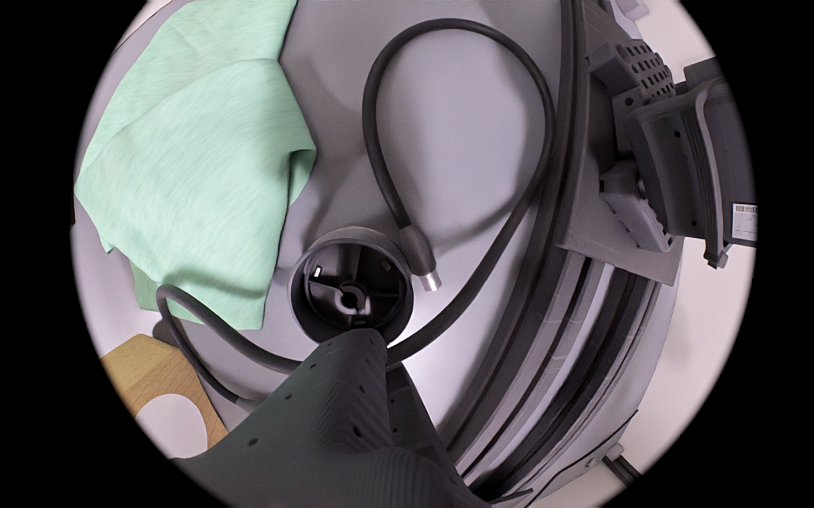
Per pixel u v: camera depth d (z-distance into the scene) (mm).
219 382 82
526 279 97
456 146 96
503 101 98
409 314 75
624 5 103
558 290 77
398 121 92
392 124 91
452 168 97
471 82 95
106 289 64
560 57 102
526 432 125
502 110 98
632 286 106
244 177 60
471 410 97
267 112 67
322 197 90
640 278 98
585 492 144
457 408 107
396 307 87
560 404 116
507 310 103
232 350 87
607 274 119
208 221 60
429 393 105
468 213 100
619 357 93
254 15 70
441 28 87
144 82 56
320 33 82
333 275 85
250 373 89
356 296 77
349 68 86
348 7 82
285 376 92
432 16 89
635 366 149
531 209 105
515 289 103
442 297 101
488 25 94
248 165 60
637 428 163
